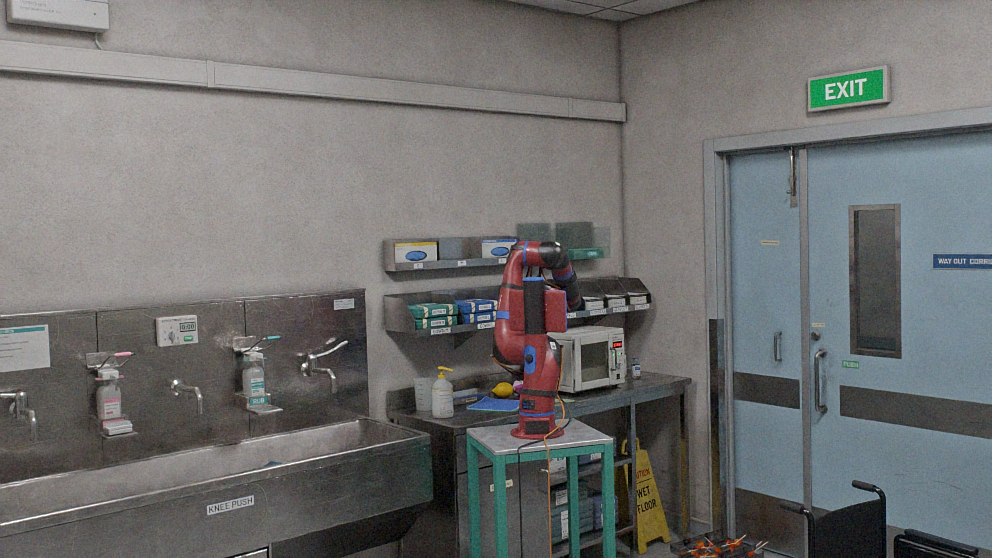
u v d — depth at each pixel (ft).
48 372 10.129
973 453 12.361
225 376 11.488
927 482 12.880
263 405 11.425
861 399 13.598
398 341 13.525
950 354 12.536
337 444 12.482
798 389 14.431
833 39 13.302
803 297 14.255
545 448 10.539
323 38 12.621
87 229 10.621
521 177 15.093
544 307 11.089
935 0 12.124
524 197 15.144
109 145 10.768
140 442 10.805
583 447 10.698
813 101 13.443
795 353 14.445
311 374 12.053
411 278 13.662
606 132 16.435
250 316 11.698
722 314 15.250
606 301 15.346
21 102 10.142
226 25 11.695
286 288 12.310
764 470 15.014
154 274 11.140
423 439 11.637
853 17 13.042
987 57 11.647
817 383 13.928
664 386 14.960
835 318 13.869
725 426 15.347
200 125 11.491
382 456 11.249
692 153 15.430
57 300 10.419
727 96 14.812
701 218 15.350
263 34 12.033
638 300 15.855
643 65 16.186
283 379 12.017
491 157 14.658
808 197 14.125
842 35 13.188
